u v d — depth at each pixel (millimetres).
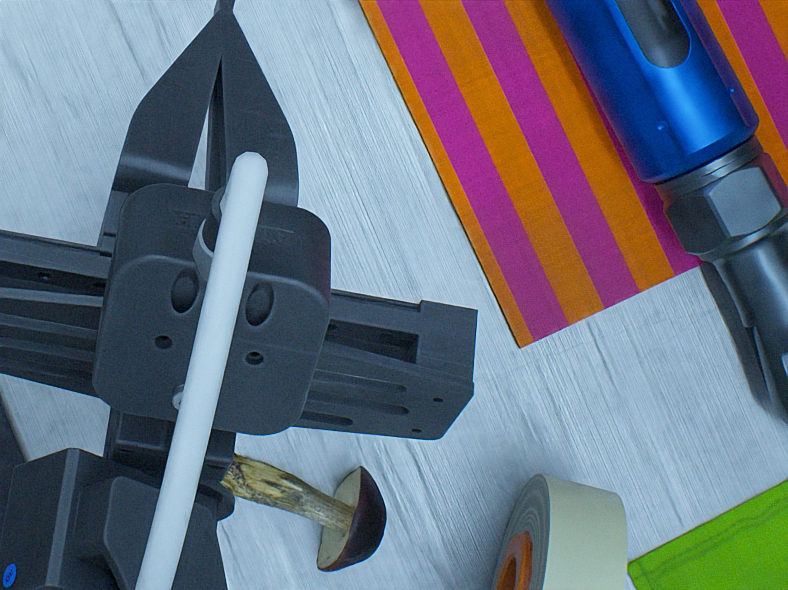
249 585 705
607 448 709
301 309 448
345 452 708
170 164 551
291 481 687
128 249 449
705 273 713
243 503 707
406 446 709
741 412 710
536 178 711
